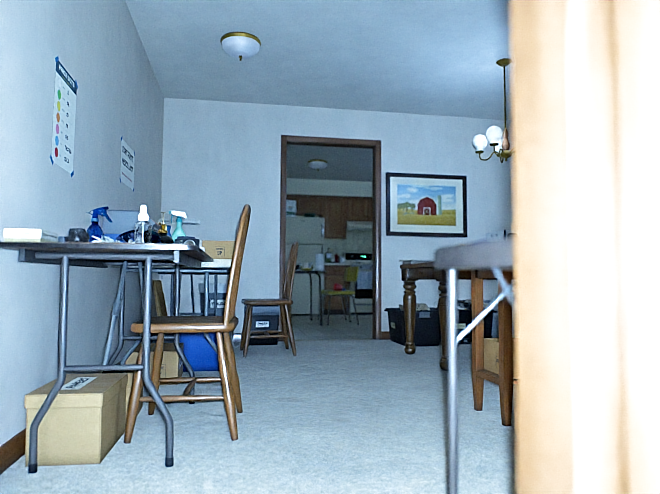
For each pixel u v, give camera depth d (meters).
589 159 0.527
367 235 9.763
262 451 1.874
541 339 0.589
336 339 5.337
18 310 1.771
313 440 2.002
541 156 0.594
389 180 5.450
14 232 1.533
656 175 0.478
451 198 5.581
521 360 0.630
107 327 3.013
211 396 2.014
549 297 0.575
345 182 9.406
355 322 7.474
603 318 0.518
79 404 1.718
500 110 5.444
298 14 3.485
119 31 3.174
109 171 3.002
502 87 4.789
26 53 1.796
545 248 0.584
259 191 5.231
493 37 3.796
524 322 0.625
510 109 5.409
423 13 3.461
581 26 0.535
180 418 2.298
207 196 5.134
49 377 2.076
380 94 4.999
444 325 3.546
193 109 5.157
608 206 0.525
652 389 0.476
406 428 2.172
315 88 4.851
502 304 2.227
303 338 5.435
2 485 1.535
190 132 5.139
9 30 1.657
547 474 0.572
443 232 5.543
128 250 1.669
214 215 5.136
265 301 4.163
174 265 2.595
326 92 4.954
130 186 3.590
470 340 5.114
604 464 0.509
